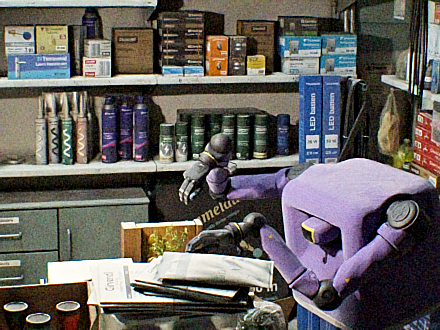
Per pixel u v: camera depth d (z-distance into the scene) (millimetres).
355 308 2657
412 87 3928
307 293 2554
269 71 4248
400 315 2704
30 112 4222
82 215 4061
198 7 4292
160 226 2871
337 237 2764
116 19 4215
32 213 4005
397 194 2608
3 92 4172
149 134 4359
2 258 4021
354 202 2604
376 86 4522
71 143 4051
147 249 2878
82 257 4106
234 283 1829
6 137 4223
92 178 4364
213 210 4401
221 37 4069
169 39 4079
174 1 4259
